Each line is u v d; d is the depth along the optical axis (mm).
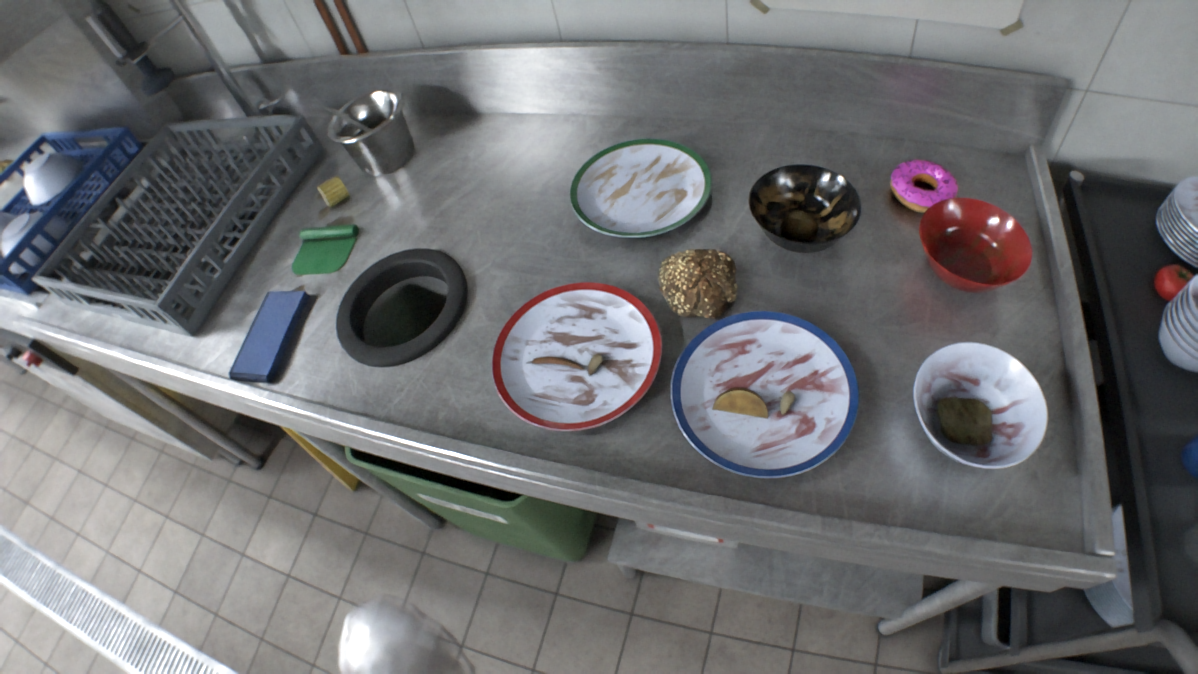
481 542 1580
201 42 1092
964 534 602
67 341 1003
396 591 1532
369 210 1071
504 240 965
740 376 754
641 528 1313
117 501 1827
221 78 1171
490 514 1159
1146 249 792
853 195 825
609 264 901
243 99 1228
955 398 674
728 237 894
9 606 1646
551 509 1172
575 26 1003
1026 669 1046
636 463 719
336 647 1460
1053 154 916
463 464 755
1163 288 719
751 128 1027
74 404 2134
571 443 748
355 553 1610
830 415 700
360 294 943
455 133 1160
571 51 1006
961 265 786
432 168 1107
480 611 1473
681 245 899
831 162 951
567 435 755
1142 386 677
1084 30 730
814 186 876
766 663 1299
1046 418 592
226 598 1575
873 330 766
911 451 667
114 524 1774
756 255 867
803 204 889
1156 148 831
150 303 896
